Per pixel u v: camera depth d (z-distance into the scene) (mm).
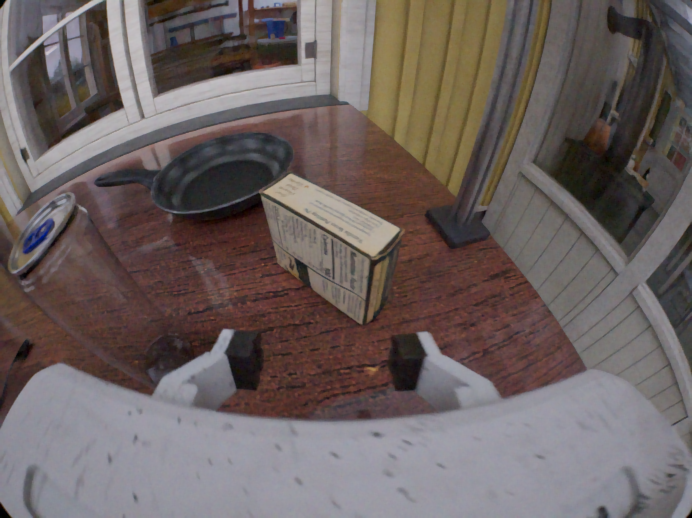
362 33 527
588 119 893
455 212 288
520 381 182
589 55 581
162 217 301
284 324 216
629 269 588
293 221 184
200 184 343
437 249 281
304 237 187
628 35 365
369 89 681
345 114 545
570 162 936
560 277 939
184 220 297
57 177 462
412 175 378
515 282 254
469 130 889
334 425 51
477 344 208
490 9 516
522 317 225
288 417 166
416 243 285
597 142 817
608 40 504
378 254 154
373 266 156
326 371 192
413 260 269
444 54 643
